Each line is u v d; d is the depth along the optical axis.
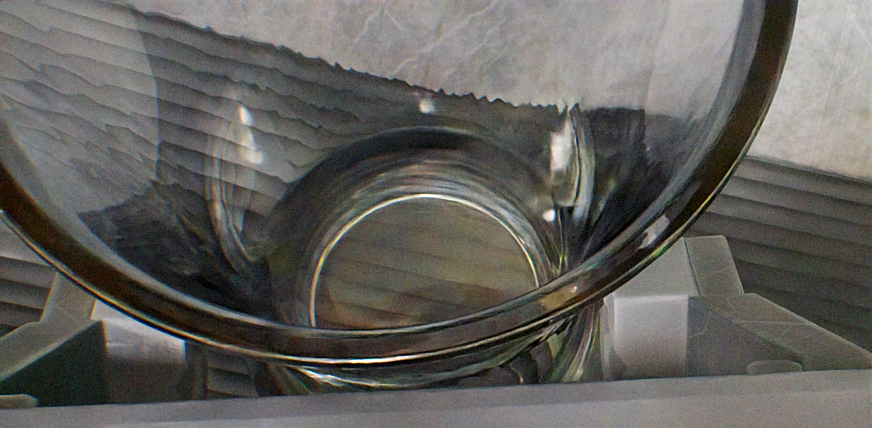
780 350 0.205
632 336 0.218
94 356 0.206
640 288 0.217
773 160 0.305
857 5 0.316
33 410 0.175
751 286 0.299
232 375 0.287
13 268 0.287
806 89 0.311
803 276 0.300
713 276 0.220
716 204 0.302
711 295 0.216
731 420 0.176
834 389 0.181
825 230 0.303
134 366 0.210
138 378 0.211
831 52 0.313
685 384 0.182
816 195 0.304
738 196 0.303
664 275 0.220
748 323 0.209
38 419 0.173
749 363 0.210
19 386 0.196
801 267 0.301
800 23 0.314
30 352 0.199
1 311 0.285
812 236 0.302
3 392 0.194
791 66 0.312
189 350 0.213
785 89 0.311
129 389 0.211
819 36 0.314
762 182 0.304
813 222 0.303
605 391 0.181
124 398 0.212
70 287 0.212
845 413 0.178
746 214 0.302
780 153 0.308
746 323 0.209
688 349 0.219
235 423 0.172
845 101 0.312
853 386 0.182
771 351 0.206
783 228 0.302
